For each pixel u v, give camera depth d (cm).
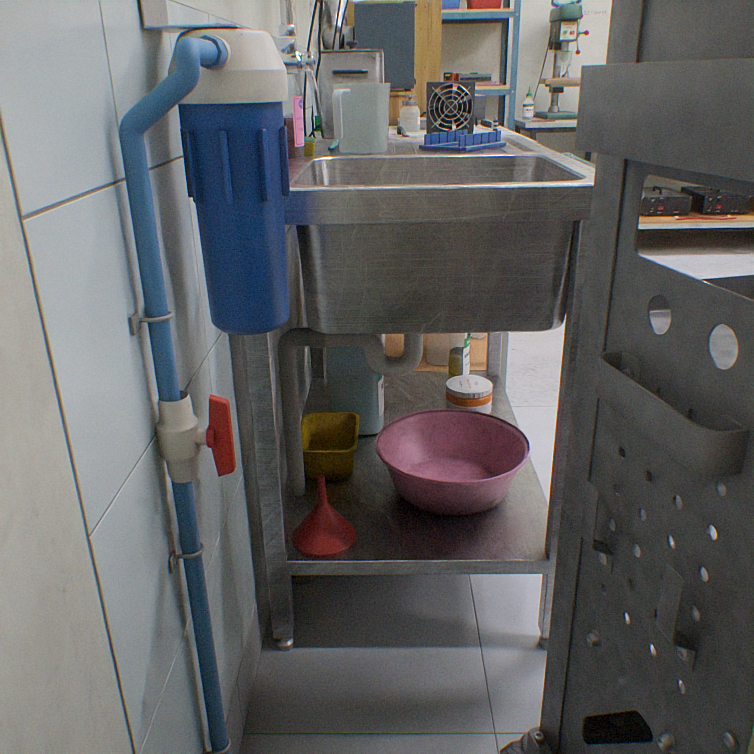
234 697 106.2
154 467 71.4
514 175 134.5
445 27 413.5
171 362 68.8
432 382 189.9
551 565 119.9
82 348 55.0
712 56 51.8
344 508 135.0
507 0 407.0
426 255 102.4
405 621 134.9
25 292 46.8
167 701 74.7
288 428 133.4
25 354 46.7
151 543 70.3
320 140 170.7
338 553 121.8
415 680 121.7
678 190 447.6
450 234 101.0
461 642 129.7
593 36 414.2
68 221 52.8
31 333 47.6
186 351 83.1
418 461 149.8
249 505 118.9
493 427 147.1
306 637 131.5
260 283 78.5
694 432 53.0
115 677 61.3
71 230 53.3
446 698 118.1
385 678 122.2
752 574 53.3
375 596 141.6
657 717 68.4
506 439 144.2
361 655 127.2
